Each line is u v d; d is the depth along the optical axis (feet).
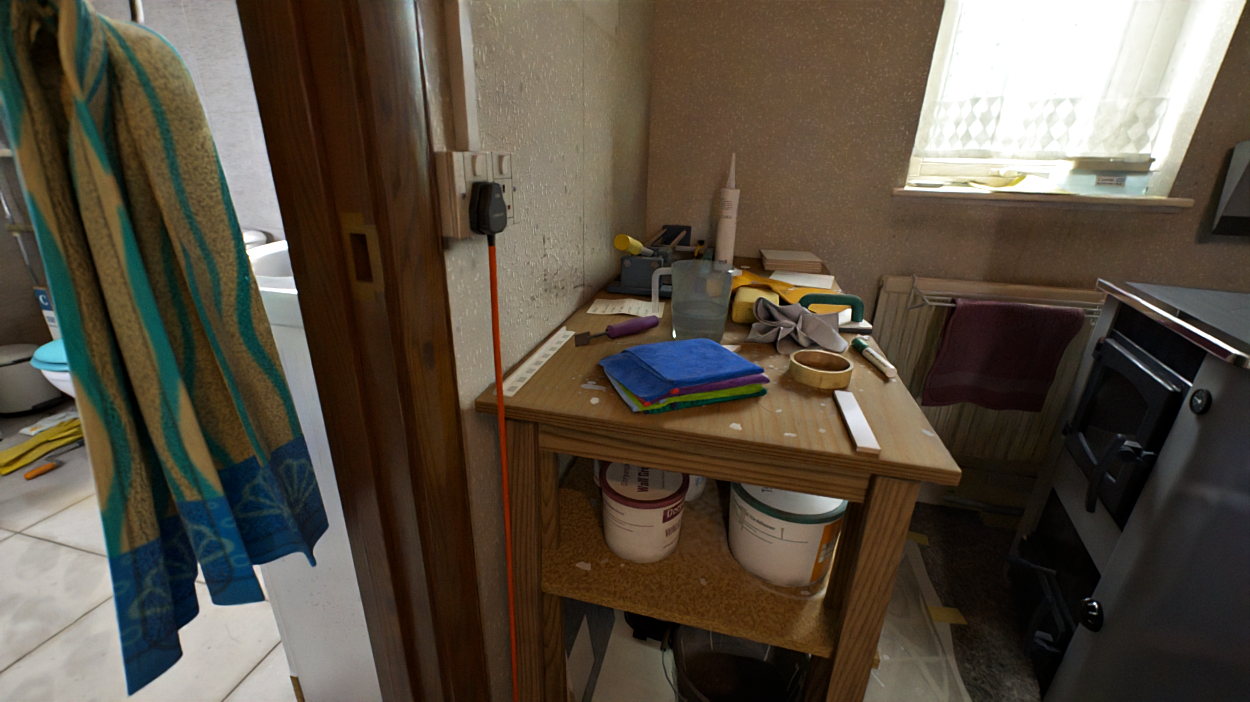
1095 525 3.334
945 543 5.025
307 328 1.637
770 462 1.947
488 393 2.121
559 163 2.783
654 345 2.383
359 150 1.376
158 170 1.434
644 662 3.767
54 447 6.146
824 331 2.745
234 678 3.586
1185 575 2.674
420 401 1.695
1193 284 4.387
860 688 2.090
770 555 2.377
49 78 1.352
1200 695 2.817
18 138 1.178
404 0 1.388
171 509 1.681
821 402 2.117
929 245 4.786
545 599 2.776
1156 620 2.799
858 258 4.978
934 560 4.807
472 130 1.792
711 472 2.027
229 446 1.739
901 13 4.248
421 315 1.635
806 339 2.683
